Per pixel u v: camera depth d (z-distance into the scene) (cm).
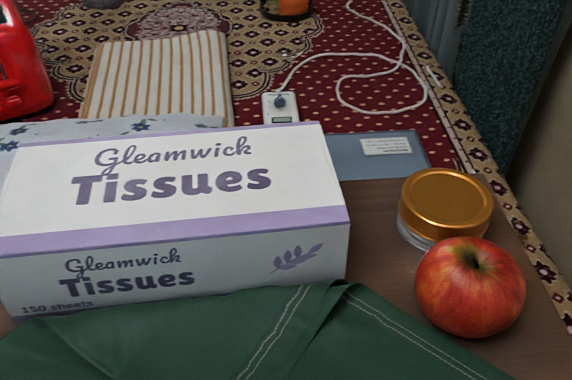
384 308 38.7
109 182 38.2
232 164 39.8
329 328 37.6
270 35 140.9
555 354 36.4
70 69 127.5
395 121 112.9
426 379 34.8
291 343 36.4
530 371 35.5
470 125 112.9
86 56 132.0
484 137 117.7
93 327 36.2
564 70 108.3
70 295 36.6
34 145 41.3
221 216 35.8
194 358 35.5
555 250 115.1
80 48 134.9
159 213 36.0
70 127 90.3
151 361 35.2
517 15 99.6
